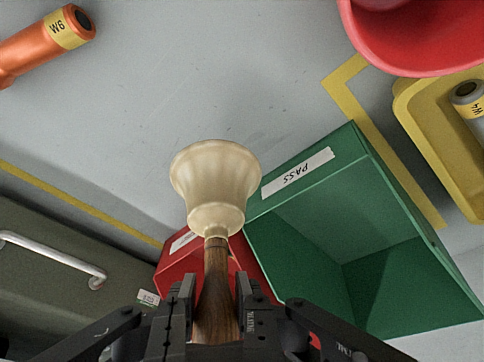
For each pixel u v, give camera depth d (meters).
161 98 0.256
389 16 0.190
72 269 0.339
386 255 0.392
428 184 0.318
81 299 0.329
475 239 0.385
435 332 0.395
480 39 0.140
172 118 0.270
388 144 0.282
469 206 0.284
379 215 0.352
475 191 0.315
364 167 0.299
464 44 0.144
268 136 0.281
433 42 0.155
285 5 0.203
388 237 0.382
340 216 0.355
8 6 0.210
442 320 0.304
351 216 0.355
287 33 0.216
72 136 0.289
